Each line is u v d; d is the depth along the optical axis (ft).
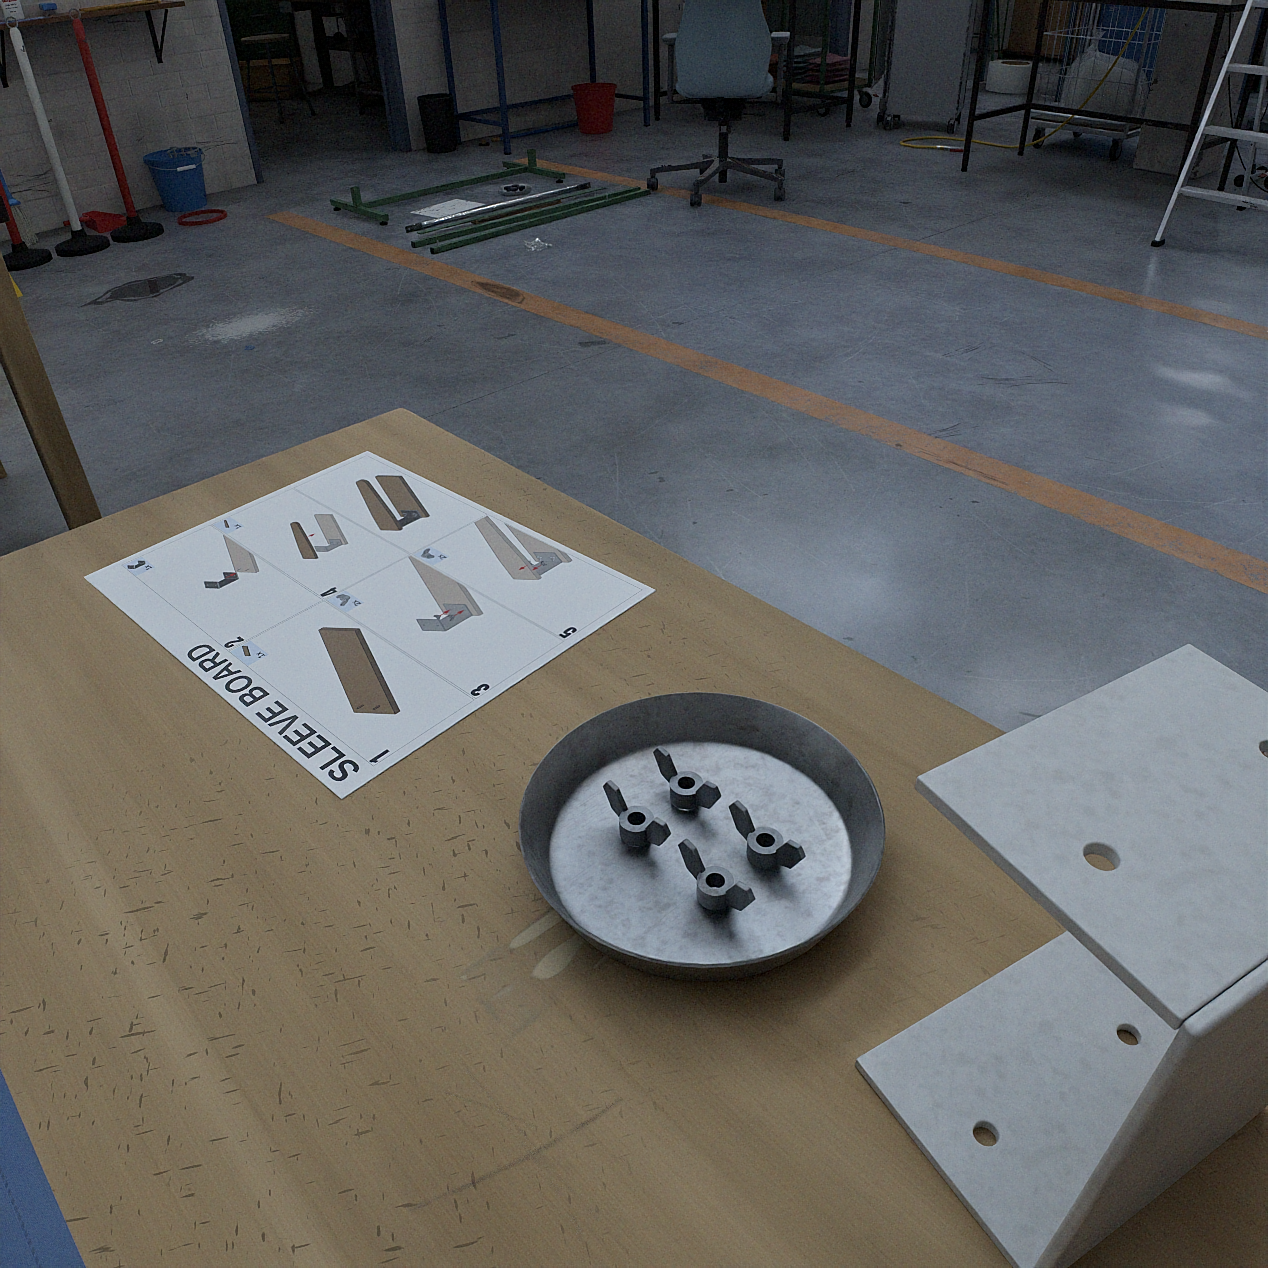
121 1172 0.894
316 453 2.088
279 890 1.161
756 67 13.878
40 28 14.029
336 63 26.935
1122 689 0.786
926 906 1.116
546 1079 0.964
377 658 1.511
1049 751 0.733
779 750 1.297
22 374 4.896
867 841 1.141
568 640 1.533
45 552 1.801
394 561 1.731
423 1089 0.958
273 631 1.575
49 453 5.155
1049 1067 0.941
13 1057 0.989
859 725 1.362
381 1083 0.964
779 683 1.439
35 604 1.663
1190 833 0.664
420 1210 0.865
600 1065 0.975
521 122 20.355
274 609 1.625
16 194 14.791
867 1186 0.871
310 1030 1.012
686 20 13.714
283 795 1.286
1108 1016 0.981
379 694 1.442
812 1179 0.878
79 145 15.091
